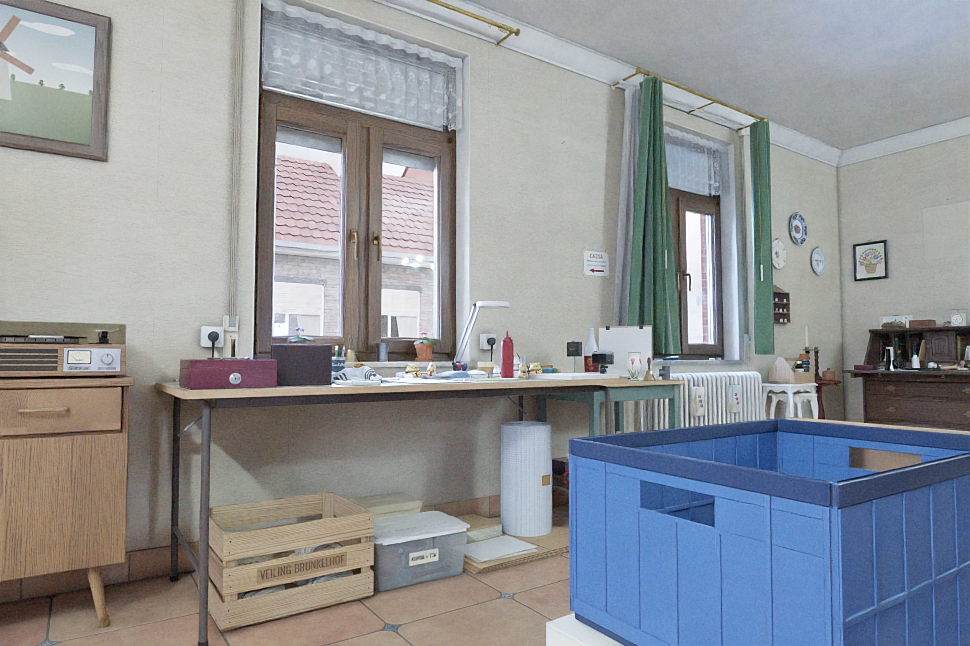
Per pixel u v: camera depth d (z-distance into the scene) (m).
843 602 0.494
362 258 2.976
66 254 2.183
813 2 3.116
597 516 0.745
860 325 5.274
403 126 3.136
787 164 4.997
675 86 3.840
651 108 3.634
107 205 2.263
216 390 1.732
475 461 3.140
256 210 2.699
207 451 1.755
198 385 1.752
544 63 3.530
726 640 0.586
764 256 4.272
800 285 5.026
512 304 3.320
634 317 3.569
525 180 3.410
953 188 4.722
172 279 2.378
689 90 3.907
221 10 2.524
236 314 2.508
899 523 0.555
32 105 2.137
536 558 2.502
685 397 3.892
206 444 1.754
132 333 2.292
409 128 3.155
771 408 4.488
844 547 0.502
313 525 1.992
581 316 3.606
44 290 2.142
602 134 3.775
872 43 3.520
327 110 2.907
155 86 2.371
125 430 1.900
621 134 3.873
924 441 0.843
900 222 5.031
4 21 2.099
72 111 2.205
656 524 0.665
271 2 2.698
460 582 2.252
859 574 0.513
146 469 2.298
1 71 2.090
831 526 0.504
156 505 2.311
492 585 2.221
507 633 1.830
